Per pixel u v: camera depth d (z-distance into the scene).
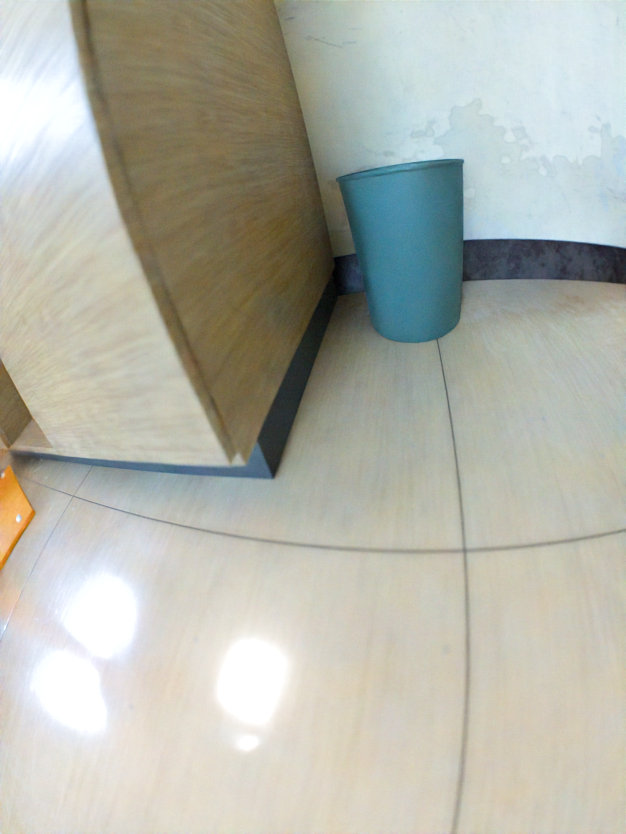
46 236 0.187
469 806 0.122
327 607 0.285
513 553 0.262
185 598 0.324
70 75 0.098
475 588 0.253
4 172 0.141
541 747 0.131
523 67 0.363
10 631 0.298
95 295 0.219
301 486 0.407
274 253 0.426
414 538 0.312
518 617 0.218
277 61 0.421
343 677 0.233
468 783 0.137
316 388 0.556
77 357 0.275
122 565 0.378
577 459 0.300
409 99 0.508
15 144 0.125
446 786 0.141
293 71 0.512
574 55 0.275
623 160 0.370
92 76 0.110
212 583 0.333
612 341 0.418
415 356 0.546
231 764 0.187
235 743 0.201
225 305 0.308
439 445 0.390
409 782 0.153
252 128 0.349
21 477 0.706
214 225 0.283
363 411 0.479
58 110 0.115
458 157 0.560
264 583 0.320
